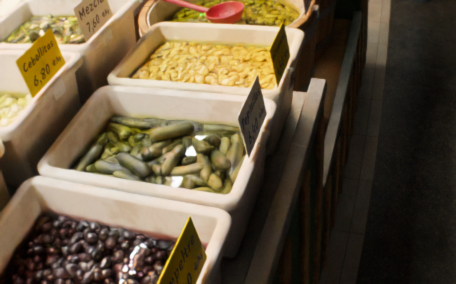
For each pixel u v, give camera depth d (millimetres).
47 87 706
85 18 784
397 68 2320
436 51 2407
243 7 1140
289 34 873
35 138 710
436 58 2357
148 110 790
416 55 2394
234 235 653
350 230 1629
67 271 568
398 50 2444
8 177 740
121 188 620
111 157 701
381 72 2307
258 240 666
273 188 783
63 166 706
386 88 2206
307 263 960
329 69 1530
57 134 767
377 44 2506
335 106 1330
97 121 782
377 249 1553
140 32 1141
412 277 1450
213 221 569
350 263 1528
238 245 687
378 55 2424
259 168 737
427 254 1505
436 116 2018
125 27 918
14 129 641
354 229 1630
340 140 1421
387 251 1541
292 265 835
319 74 1515
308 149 799
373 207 1691
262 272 625
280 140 868
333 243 1598
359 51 1728
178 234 602
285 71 772
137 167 671
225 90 752
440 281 1419
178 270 457
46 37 701
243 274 667
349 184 1789
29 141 697
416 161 1832
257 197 765
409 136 1944
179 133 728
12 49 833
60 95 756
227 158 673
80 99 892
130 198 601
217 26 913
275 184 790
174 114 778
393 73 2292
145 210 597
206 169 668
